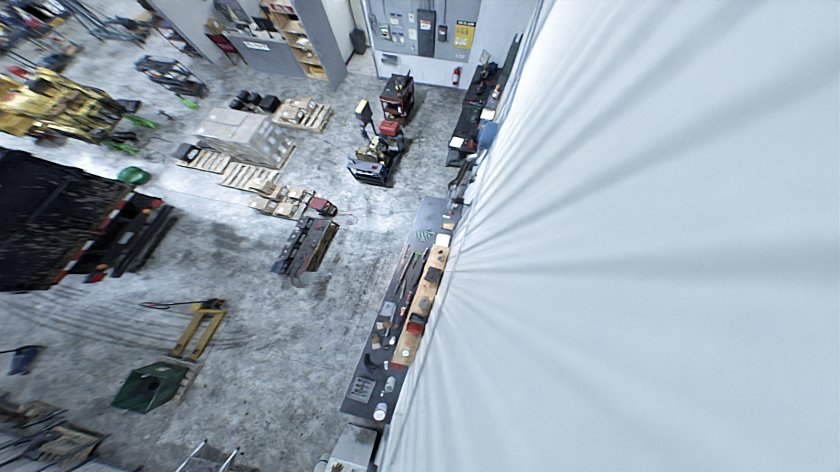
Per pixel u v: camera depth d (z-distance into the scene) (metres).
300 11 4.174
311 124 5.306
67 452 3.277
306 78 6.095
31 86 3.961
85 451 3.477
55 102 4.111
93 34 6.354
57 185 2.969
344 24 5.603
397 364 3.078
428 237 3.641
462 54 4.936
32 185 2.793
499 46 4.626
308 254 4.114
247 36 5.187
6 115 4.905
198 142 5.042
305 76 6.031
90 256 4.166
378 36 4.935
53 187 2.945
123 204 3.655
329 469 2.935
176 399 3.707
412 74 5.726
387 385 2.803
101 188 3.351
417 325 2.985
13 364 3.880
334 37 5.226
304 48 5.206
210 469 3.305
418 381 1.789
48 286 3.205
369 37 5.003
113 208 3.515
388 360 3.098
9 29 5.509
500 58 4.862
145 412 3.324
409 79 4.827
